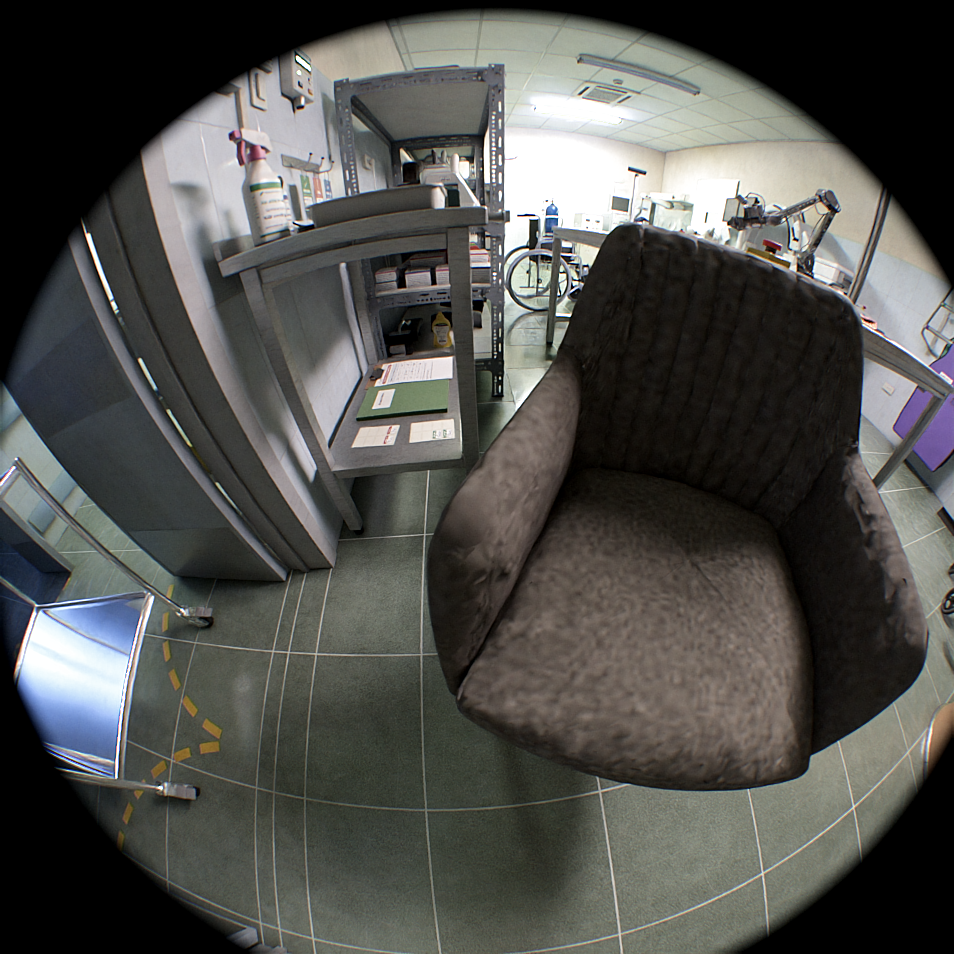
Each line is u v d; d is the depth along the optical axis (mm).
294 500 751
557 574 374
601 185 3944
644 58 856
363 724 664
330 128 602
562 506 462
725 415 424
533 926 341
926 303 881
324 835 465
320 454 771
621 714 274
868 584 229
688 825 469
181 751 519
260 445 604
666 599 353
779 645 294
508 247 4920
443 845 481
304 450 831
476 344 1568
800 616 314
